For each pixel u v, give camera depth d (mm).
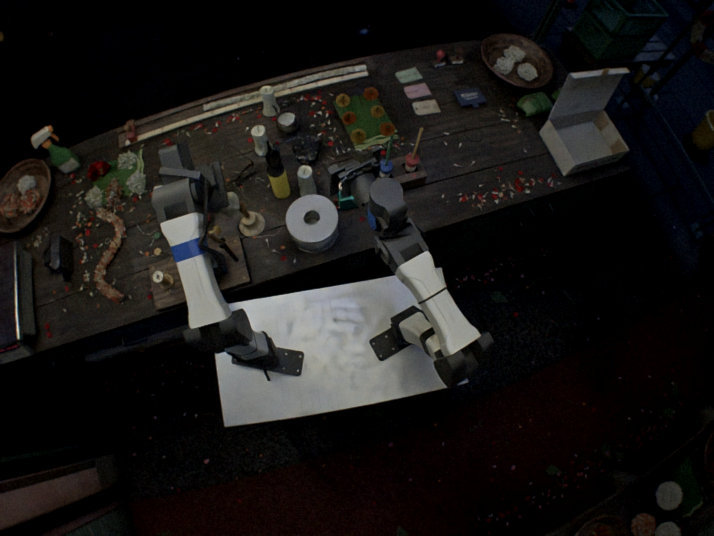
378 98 1330
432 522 1512
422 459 1606
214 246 1114
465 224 1248
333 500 1536
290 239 1149
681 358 1773
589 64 2408
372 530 1496
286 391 995
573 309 1846
